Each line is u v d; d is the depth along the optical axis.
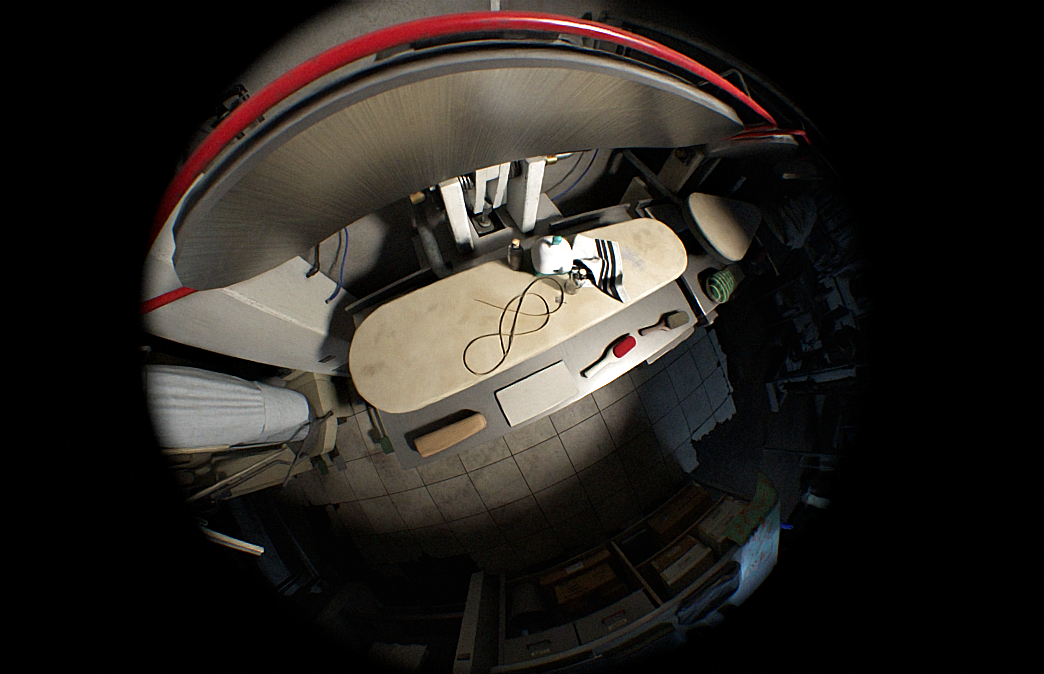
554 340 0.538
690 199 0.718
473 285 0.575
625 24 0.255
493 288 0.571
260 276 0.413
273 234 0.186
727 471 1.202
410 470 1.288
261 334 0.477
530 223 0.824
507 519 1.199
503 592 0.805
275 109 0.251
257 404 0.329
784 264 0.965
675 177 0.881
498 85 0.128
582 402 1.438
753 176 0.948
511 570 1.052
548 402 0.674
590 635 0.324
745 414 1.348
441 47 0.089
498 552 1.109
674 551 0.633
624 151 1.006
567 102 0.179
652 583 0.595
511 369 0.712
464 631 0.459
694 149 0.674
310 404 1.058
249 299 0.358
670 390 1.448
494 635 0.495
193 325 0.238
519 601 0.722
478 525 1.180
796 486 0.942
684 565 0.501
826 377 0.751
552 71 0.116
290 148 0.087
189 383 0.149
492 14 0.051
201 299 0.225
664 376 1.479
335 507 1.140
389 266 1.336
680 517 0.863
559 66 0.112
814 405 1.263
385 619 0.514
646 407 1.418
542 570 0.946
